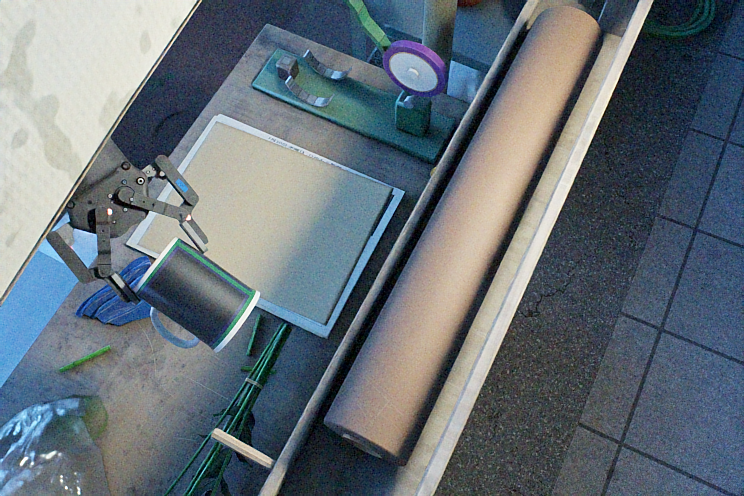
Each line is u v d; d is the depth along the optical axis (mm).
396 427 546
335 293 980
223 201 1047
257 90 1147
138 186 658
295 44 1186
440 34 1127
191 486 852
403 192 1047
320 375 942
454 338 586
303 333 968
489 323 657
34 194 289
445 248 605
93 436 914
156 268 640
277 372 945
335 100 1115
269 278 992
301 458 608
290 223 1029
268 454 899
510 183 635
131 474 892
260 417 920
